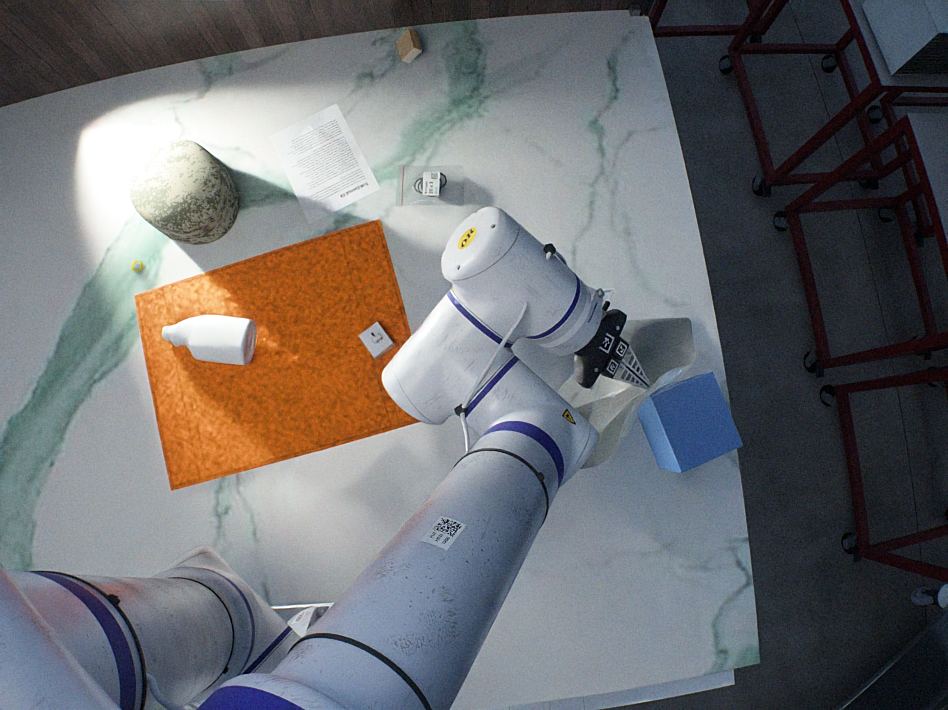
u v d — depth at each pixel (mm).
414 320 992
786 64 2053
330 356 979
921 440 1814
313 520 938
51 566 923
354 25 1064
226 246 1017
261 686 240
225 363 978
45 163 1052
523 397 626
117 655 263
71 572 922
